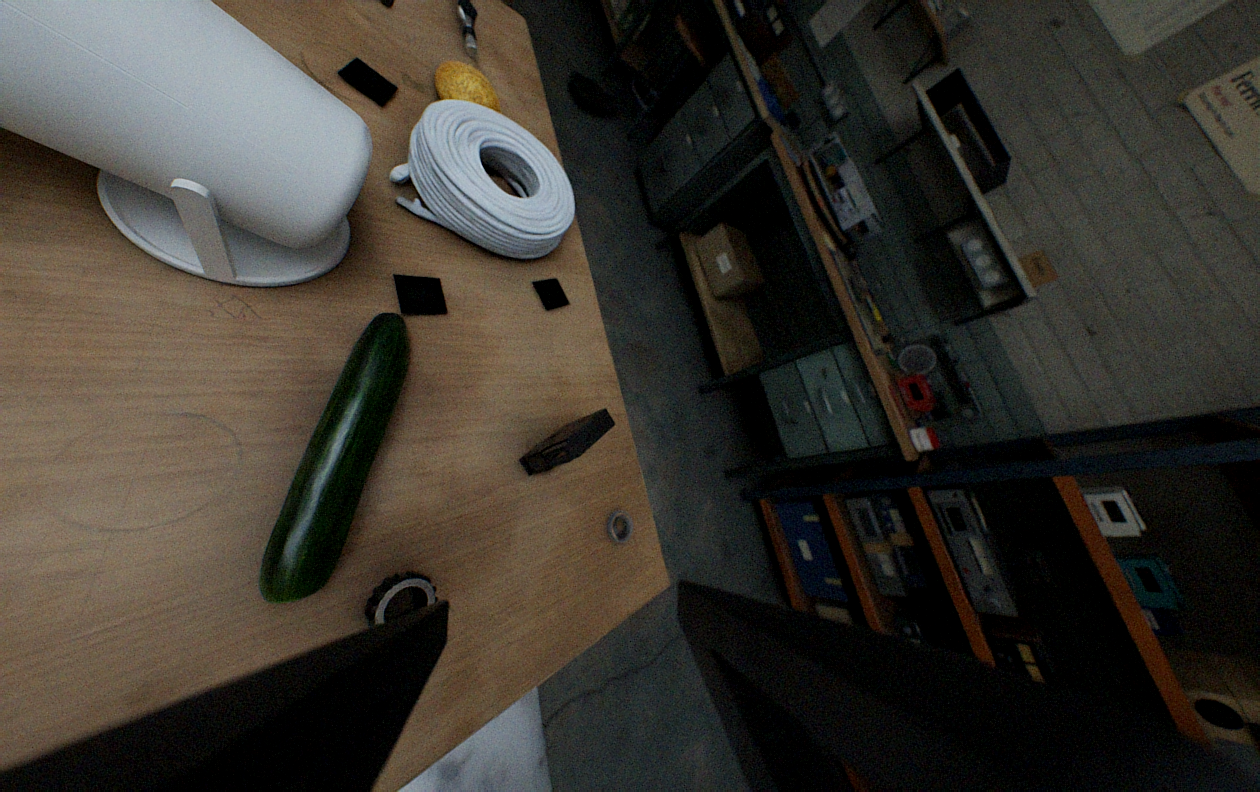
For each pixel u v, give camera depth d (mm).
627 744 1058
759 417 2296
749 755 59
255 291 240
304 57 315
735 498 1829
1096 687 1344
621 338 1648
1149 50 1206
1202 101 1136
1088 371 1326
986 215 1298
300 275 254
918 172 1663
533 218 362
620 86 2551
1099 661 1338
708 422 1893
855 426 1407
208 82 158
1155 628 1133
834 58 1902
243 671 186
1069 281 1349
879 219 1633
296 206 197
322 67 323
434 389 295
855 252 1519
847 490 1498
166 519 186
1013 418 1475
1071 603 1380
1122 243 1260
